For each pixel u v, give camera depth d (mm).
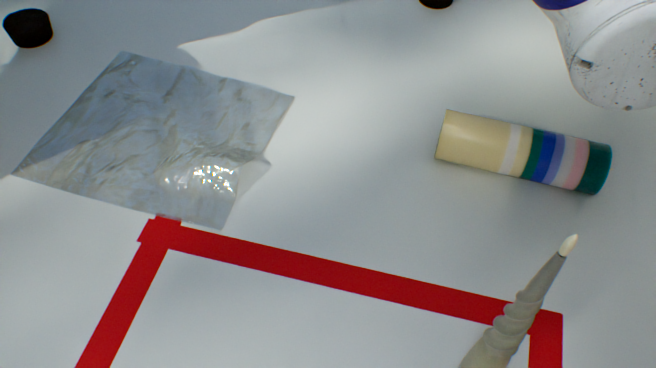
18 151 710
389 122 759
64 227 640
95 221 646
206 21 890
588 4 376
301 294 594
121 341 557
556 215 668
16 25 823
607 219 666
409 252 630
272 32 877
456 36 882
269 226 648
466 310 587
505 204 676
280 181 690
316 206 667
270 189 681
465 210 669
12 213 650
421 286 603
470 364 509
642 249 640
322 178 694
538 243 642
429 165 712
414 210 667
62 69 810
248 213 658
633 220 666
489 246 638
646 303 598
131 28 874
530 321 427
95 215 651
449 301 593
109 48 842
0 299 582
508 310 426
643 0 353
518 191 689
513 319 424
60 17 887
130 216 651
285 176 695
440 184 693
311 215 659
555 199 683
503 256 630
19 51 833
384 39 873
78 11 899
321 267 615
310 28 886
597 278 615
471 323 578
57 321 568
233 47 851
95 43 849
